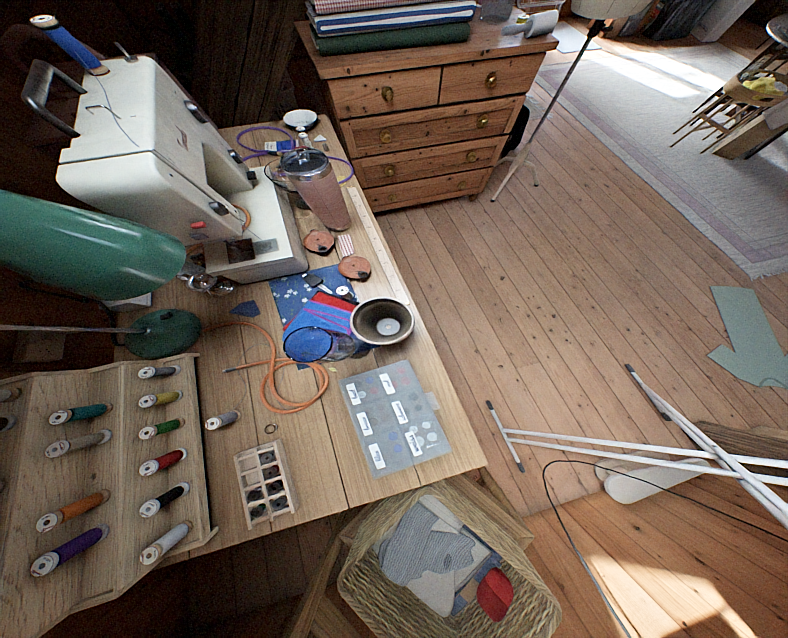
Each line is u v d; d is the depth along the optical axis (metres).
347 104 0.757
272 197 0.453
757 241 1.413
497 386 1.092
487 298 1.261
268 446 0.357
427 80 0.746
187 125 0.312
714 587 0.562
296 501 0.333
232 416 0.362
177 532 0.294
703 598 0.548
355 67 0.661
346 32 0.629
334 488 0.343
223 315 0.443
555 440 1.008
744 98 1.361
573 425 1.030
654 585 0.595
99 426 0.311
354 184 0.576
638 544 0.702
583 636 0.535
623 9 0.716
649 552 0.673
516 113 0.942
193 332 0.417
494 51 0.706
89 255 0.186
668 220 1.477
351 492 0.341
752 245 1.402
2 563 0.219
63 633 0.568
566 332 1.192
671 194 1.554
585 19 2.532
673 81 2.073
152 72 0.285
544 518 0.878
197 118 0.341
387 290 0.466
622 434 1.018
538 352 1.152
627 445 0.684
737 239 1.418
